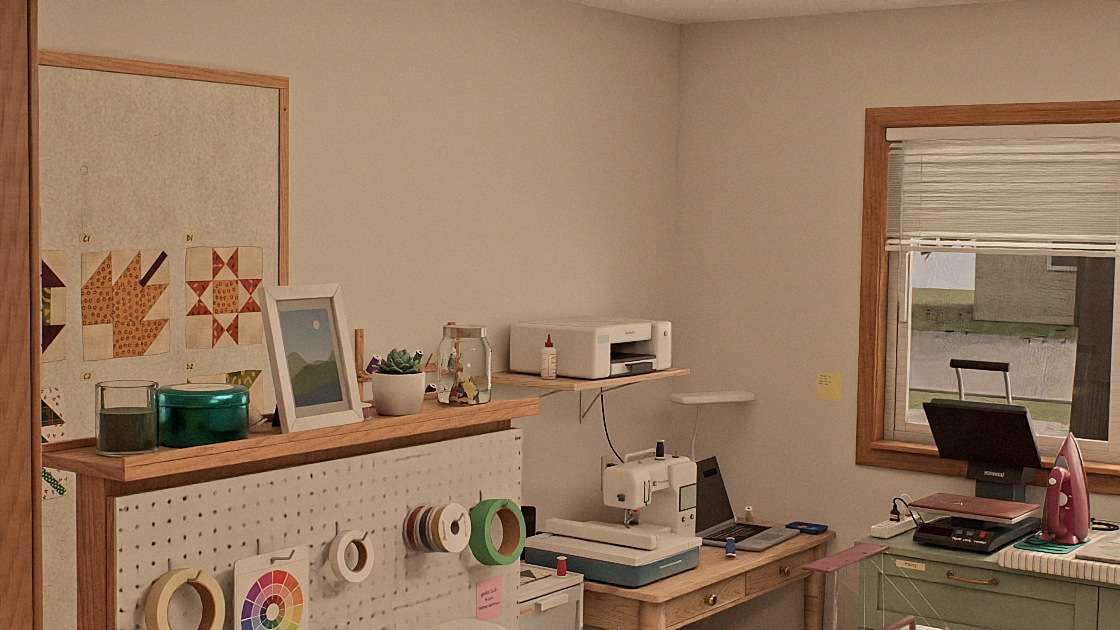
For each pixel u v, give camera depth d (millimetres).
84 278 3308
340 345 2268
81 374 3316
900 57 4788
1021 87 4566
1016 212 4599
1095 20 4429
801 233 5021
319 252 3917
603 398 5000
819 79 4957
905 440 4900
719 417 5238
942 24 4702
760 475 5154
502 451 2515
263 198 3716
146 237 3438
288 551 2093
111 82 3340
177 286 3517
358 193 4022
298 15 3815
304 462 2183
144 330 3445
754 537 4792
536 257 4666
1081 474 4141
